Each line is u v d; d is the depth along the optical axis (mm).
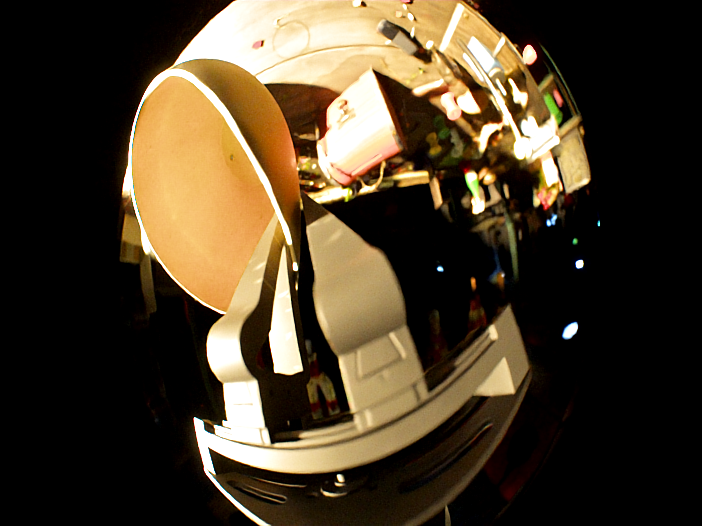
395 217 3399
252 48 124
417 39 182
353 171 345
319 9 115
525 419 469
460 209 6122
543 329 1101
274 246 68
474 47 138
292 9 98
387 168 669
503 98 120
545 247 3895
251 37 105
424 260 4765
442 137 427
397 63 241
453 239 7344
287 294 75
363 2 115
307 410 56
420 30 161
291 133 357
